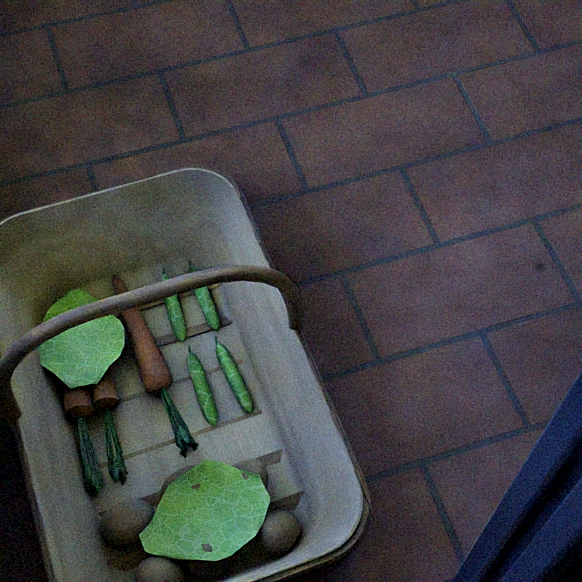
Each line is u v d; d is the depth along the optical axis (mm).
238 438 968
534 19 1268
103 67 1218
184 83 1207
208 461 905
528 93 1205
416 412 989
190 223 1043
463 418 986
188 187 1016
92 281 1052
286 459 954
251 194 1123
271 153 1154
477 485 951
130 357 1012
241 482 909
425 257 1083
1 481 948
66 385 971
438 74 1219
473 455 966
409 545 921
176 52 1232
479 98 1200
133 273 1061
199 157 1149
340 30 1255
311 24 1260
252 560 907
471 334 1035
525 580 367
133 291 773
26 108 1183
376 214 1111
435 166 1147
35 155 1147
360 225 1103
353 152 1156
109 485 942
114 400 965
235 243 1005
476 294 1059
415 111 1189
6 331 924
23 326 970
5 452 962
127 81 1207
